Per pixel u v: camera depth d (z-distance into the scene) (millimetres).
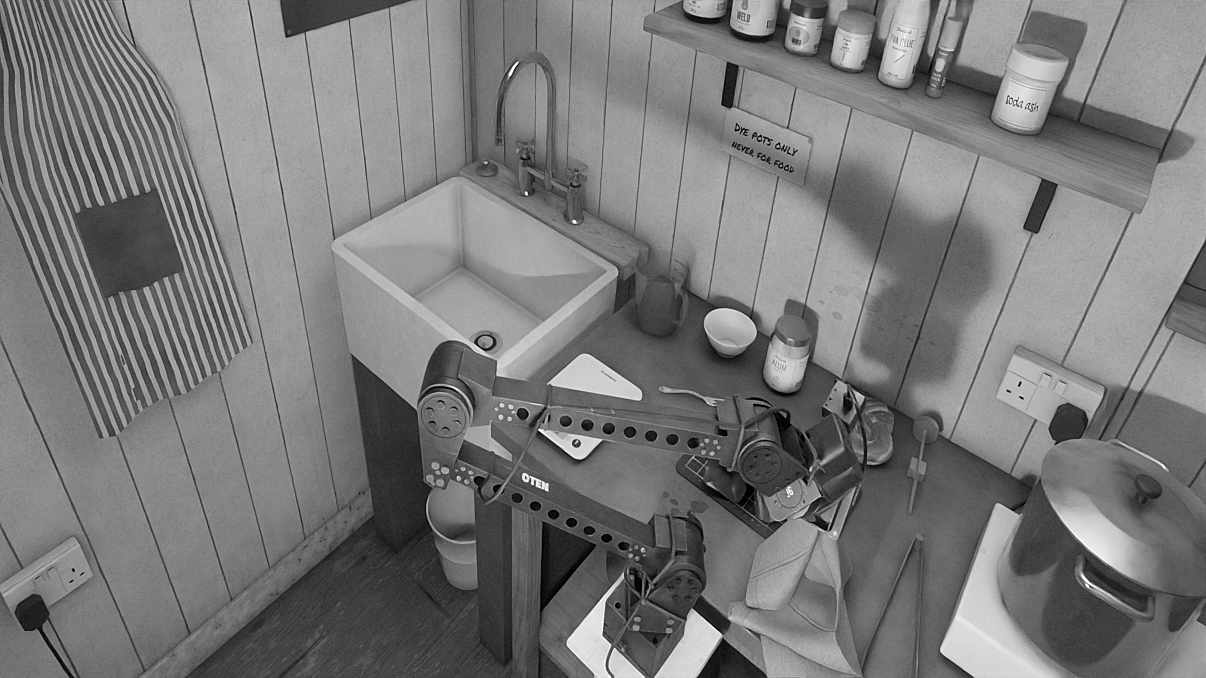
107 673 1733
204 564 1856
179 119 1431
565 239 1823
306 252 1782
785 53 1272
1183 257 1102
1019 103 1061
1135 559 918
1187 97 1036
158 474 1662
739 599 1170
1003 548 1128
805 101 1408
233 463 1821
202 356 1542
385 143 1864
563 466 1348
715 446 875
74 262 1286
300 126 1651
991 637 1059
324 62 1645
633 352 1594
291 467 1983
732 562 1220
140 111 1306
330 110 1700
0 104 1146
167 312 1451
